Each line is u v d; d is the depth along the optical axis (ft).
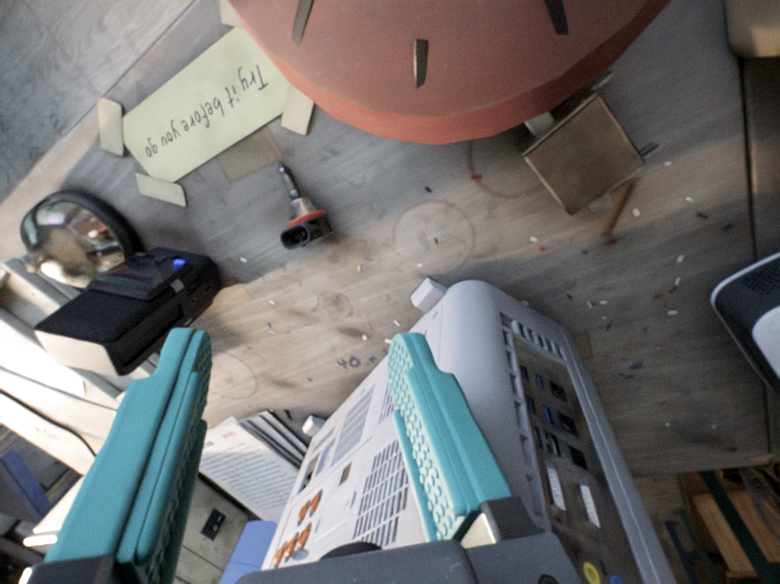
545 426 0.613
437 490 0.330
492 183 0.776
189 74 0.750
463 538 0.303
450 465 0.310
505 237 0.839
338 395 1.269
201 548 1.664
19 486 3.261
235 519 1.851
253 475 1.567
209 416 1.485
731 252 0.774
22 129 4.293
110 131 0.848
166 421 0.290
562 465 0.562
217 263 1.025
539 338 0.832
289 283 1.022
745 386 0.963
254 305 1.093
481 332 0.717
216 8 0.680
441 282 0.937
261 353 1.211
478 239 0.853
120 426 0.278
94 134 0.865
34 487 3.442
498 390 0.594
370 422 0.884
